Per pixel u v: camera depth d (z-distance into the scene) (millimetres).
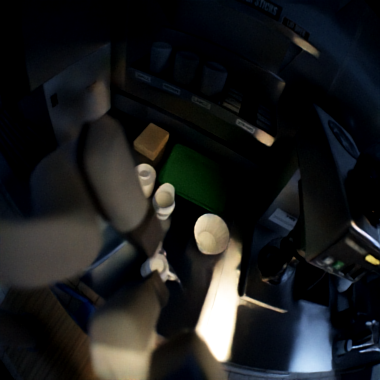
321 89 609
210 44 668
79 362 335
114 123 197
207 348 162
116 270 572
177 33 680
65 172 167
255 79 690
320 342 538
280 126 795
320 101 640
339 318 601
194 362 138
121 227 252
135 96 990
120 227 252
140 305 192
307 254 348
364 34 370
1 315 180
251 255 692
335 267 310
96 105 885
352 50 441
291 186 604
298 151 586
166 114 959
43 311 373
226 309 591
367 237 238
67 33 483
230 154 954
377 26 308
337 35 446
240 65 679
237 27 610
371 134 577
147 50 799
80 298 902
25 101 605
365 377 617
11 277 79
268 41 598
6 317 196
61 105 628
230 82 740
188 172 905
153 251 323
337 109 618
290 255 532
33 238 95
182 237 715
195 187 865
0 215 75
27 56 352
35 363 249
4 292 775
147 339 158
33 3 263
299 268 748
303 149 549
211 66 623
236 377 1045
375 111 511
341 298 686
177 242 698
